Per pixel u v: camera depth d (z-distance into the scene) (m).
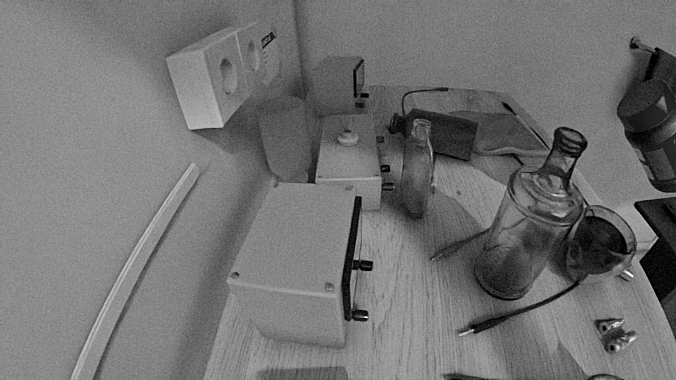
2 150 0.090
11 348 0.086
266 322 0.244
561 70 0.692
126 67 0.181
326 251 0.220
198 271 0.308
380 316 0.292
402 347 0.265
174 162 0.262
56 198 0.131
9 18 0.072
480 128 0.562
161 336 0.232
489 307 0.285
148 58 0.204
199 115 0.271
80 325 0.143
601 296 0.269
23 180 0.106
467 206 0.402
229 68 0.293
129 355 0.186
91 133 0.157
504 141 0.506
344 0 0.654
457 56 0.729
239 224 0.424
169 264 0.255
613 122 0.765
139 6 0.177
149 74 0.210
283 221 0.246
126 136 0.193
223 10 0.320
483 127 0.565
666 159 0.179
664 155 0.179
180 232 0.275
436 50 0.726
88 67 0.143
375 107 0.656
